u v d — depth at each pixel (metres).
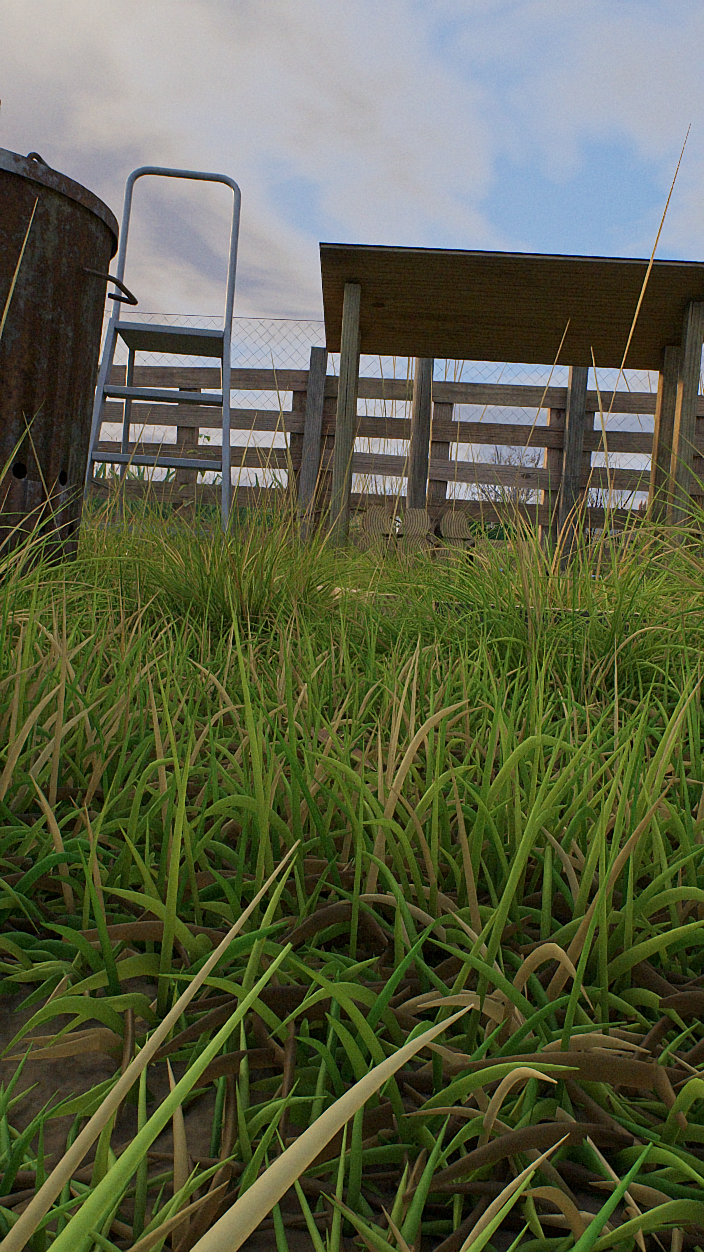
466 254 2.446
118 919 0.237
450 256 2.456
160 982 0.199
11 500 1.056
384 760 0.420
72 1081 0.178
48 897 0.269
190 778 0.381
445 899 0.253
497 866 0.271
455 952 0.179
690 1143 0.170
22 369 1.041
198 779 0.375
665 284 2.499
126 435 2.721
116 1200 0.126
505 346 2.829
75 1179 0.148
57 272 1.060
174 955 0.229
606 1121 0.166
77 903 0.258
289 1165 0.075
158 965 0.217
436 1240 0.142
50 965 0.214
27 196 1.014
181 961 0.224
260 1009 0.168
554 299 2.595
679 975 0.230
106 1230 0.133
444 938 0.228
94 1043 0.184
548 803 0.243
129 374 2.655
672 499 2.579
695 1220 0.141
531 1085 0.166
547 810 0.243
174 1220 0.114
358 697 0.564
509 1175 0.154
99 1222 0.123
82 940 0.205
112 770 0.374
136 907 0.235
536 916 0.247
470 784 0.325
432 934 0.234
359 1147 0.146
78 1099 0.164
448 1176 0.140
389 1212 0.145
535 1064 0.150
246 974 0.189
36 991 0.204
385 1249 0.124
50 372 1.074
